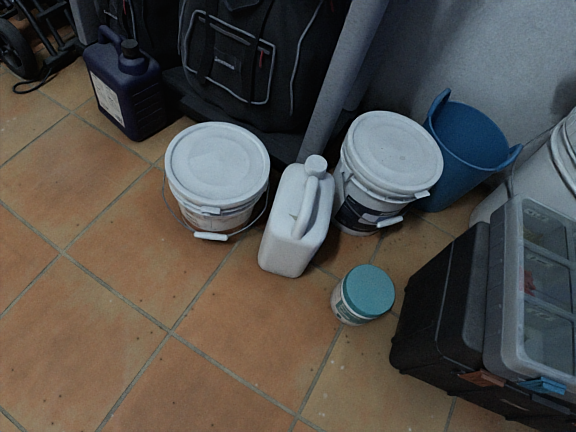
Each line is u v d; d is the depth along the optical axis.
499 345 0.496
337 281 0.875
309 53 0.763
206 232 0.813
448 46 0.917
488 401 0.711
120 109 0.876
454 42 0.901
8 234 0.767
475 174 0.848
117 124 0.957
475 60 0.908
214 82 0.886
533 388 0.485
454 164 0.845
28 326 0.679
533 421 0.710
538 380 0.457
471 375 0.595
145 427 0.634
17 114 0.946
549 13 0.732
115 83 0.799
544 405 0.567
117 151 0.948
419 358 0.667
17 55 0.947
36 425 0.589
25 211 0.805
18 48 0.895
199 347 0.733
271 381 0.725
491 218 0.673
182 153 0.739
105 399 0.643
